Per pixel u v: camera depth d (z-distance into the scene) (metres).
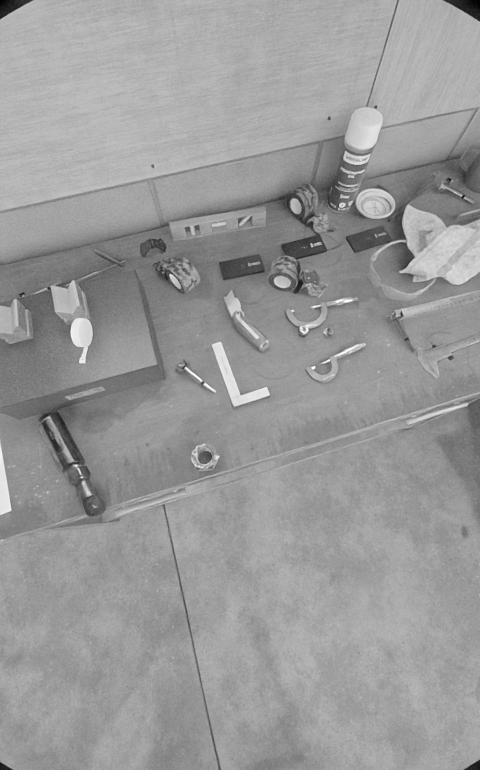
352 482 1.448
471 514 1.398
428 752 1.132
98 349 0.617
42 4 0.430
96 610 1.292
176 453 0.623
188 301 0.740
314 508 1.413
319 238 0.791
